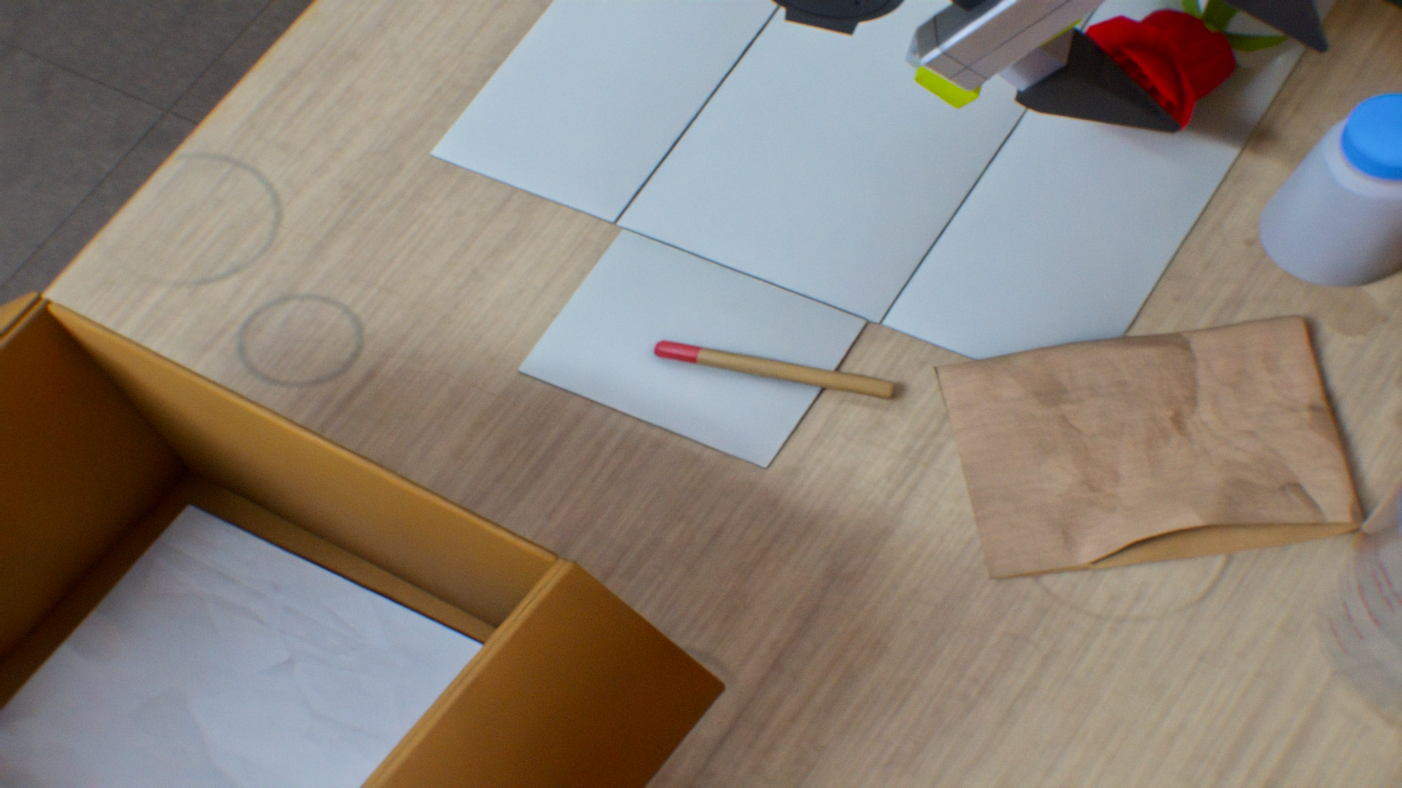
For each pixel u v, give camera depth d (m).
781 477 0.899
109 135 2.009
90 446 0.813
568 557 0.887
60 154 2.001
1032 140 0.961
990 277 0.933
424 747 0.655
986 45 0.770
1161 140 0.960
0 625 0.844
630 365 0.920
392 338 0.931
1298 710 0.852
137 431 0.838
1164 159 0.956
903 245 0.941
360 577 0.881
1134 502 0.888
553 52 0.988
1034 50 0.832
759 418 0.908
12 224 1.971
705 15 0.993
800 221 0.948
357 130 0.975
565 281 0.940
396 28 0.998
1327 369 0.914
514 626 0.668
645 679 0.712
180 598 0.874
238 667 0.861
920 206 0.949
